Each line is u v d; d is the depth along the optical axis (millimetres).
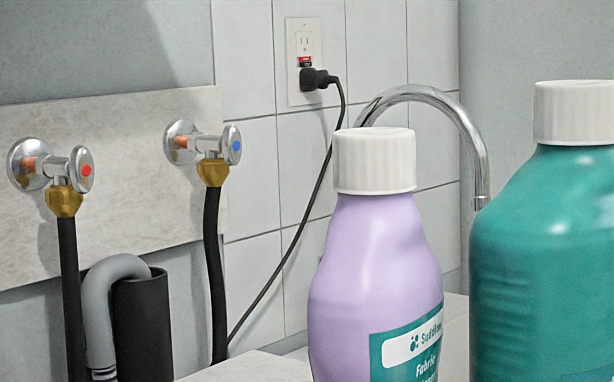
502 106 1550
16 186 935
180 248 1136
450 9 1552
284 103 1256
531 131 1524
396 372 572
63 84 991
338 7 1328
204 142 1062
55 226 976
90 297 967
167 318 1024
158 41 1085
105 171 1020
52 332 1005
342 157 582
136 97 1045
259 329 1253
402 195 585
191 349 1164
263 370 951
